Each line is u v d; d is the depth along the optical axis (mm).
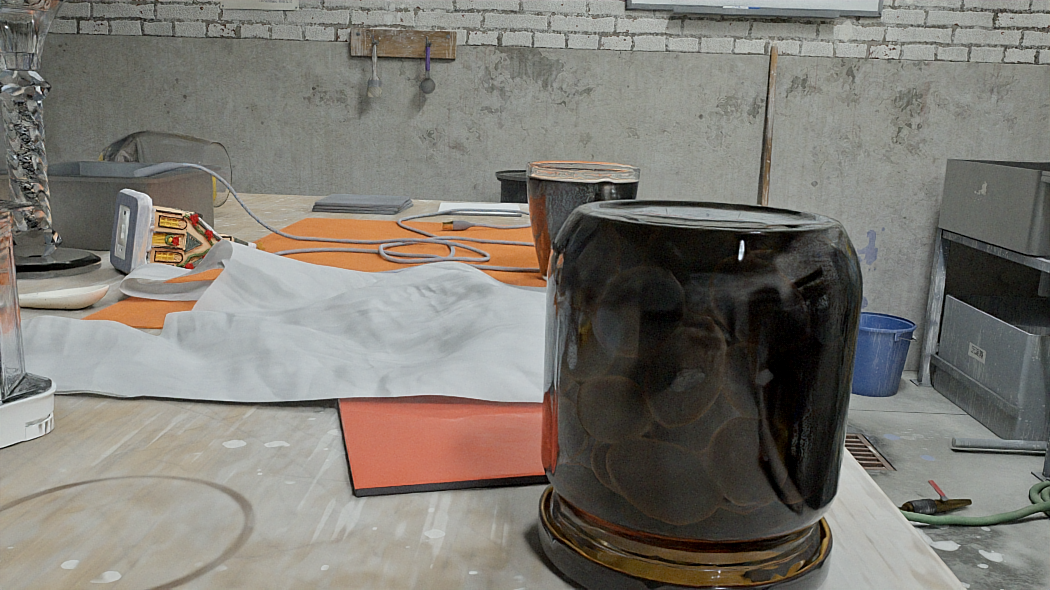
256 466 313
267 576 241
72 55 3407
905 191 3389
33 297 523
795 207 3419
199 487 295
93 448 324
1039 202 2583
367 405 369
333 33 3355
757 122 3358
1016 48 3267
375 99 3397
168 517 273
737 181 3407
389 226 926
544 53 3336
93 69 3415
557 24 3315
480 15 3320
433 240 793
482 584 241
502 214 1052
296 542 260
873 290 3474
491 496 296
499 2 3307
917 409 3065
